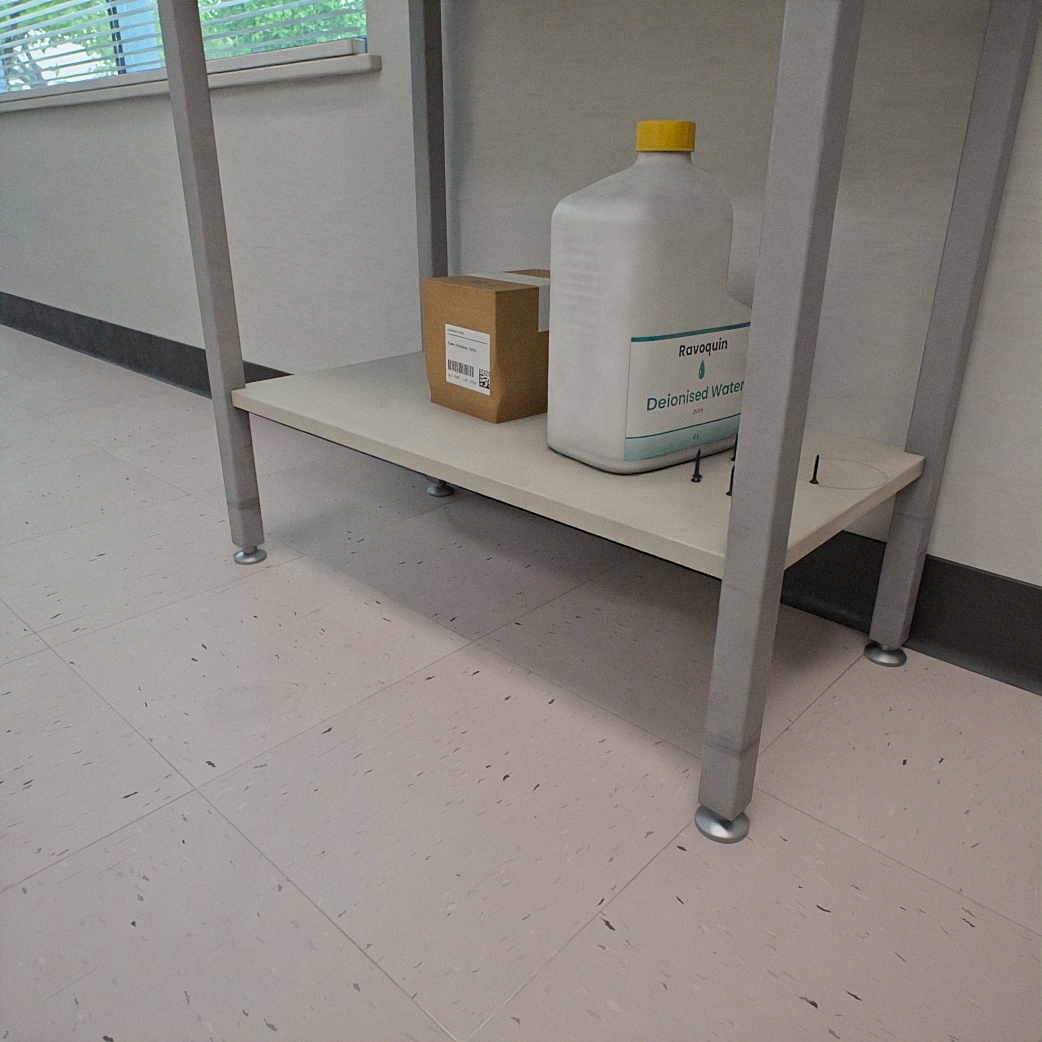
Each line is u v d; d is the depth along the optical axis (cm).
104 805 63.6
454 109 108.8
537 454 74.1
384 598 94.6
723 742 57.9
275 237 145.0
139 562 102.8
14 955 51.4
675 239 62.8
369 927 53.5
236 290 158.9
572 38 93.8
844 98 42.9
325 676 79.9
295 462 138.3
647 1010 48.3
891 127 74.2
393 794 64.9
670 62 86.7
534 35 97.2
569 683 79.1
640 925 53.8
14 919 53.9
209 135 85.3
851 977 50.4
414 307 125.1
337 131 125.9
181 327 178.7
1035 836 61.2
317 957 51.4
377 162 121.7
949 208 72.9
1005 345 72.9
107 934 52.9
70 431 153.7
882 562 85.7
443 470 72.3
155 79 153.9
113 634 86.9
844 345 82.5
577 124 96.5
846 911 54.9
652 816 62.9
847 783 66.4
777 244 45.5
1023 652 78.7
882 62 73.3
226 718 73.7
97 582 97.8
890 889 56.6
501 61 101.5
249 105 139.5
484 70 103.6
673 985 49.8
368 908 54.9
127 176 176.4
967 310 68.8
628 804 64.0
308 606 92.7
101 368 202.2
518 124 102.3
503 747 70.3
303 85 128.4
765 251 46.0
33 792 64.8
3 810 63.0
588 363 67.5
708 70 84.2
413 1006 48.5
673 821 62.4
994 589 78.9
